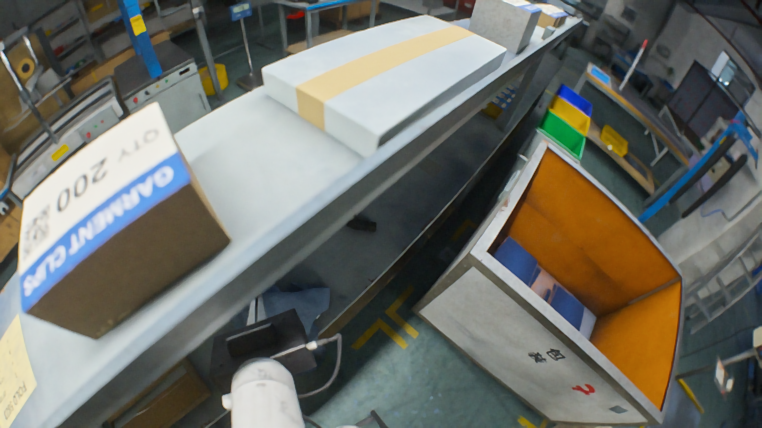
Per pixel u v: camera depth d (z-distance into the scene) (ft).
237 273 0.567
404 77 1.038
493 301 2.370
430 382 3.868
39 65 3.096
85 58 7.575
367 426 3.430
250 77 8.149
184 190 0.508
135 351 0.428
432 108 1.035
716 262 2.809
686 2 4.970
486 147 3.231
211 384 1.622
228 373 0.895
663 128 5.027
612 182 6.927
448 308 3.160
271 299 1.635
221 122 1.043
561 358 1.984
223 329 1.884
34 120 4.083
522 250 4.275
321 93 0.932
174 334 0.503
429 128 0.896
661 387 1.367
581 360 1.765
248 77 8.152
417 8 12.622
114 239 0.428
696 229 3.697
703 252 3.186
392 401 3.683
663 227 5.981
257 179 0.878
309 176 0.895
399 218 2.563
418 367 4.018
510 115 3.203
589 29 16.043
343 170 0.917
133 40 5.186
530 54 1.492
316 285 2.145
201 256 0.682
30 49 2.632
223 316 0.637
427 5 12.925
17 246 4.158
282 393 0.764
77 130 3.873
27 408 0.274
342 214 0.807
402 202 2.668
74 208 0.436
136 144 0.557
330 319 2.010
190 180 0.506
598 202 2.965
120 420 1.170
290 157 0.940
